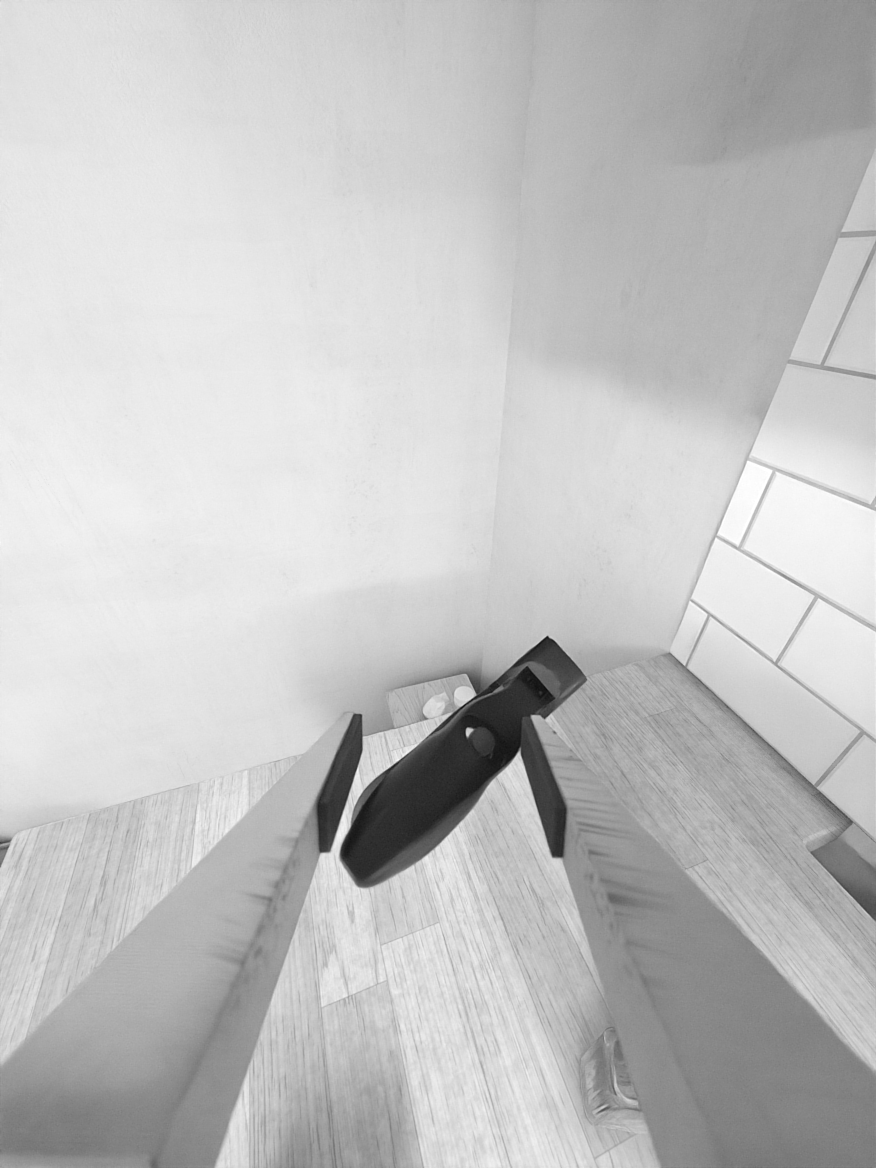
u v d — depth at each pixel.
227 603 0.872
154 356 0.626
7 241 0.524
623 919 0.053
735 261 0.386
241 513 0.785
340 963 0.298
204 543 0.793
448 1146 0.237
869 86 0.287
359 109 0.557
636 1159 0.233
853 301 0.309
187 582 0.823
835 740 0.374
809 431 0.349
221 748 1.080
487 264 0.694
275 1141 0.238
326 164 0.574
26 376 0.595
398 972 0.294
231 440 0.716
